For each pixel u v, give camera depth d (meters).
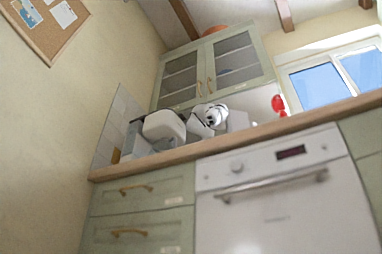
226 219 0.590
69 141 0.894
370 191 0.467
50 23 0.914
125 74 1.438
